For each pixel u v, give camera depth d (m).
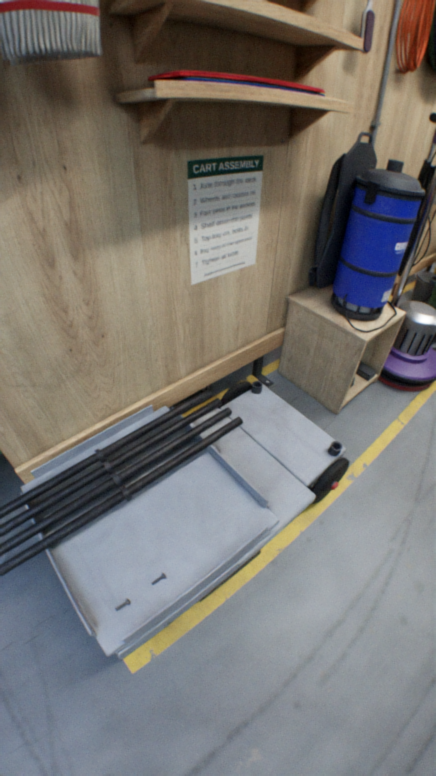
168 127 0.660
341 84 0.859
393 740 0.638
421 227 1.268
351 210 1.047
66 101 0.503
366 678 0.759
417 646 0.807
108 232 0.734
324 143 0.981
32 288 0.692
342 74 0.834
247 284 1.169
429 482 1.212
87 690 0.734
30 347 0.771
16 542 0.704
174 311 1.022
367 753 0.623
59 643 0.814
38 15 0.313
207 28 0.550
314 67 0.713
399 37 0.852
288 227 1.126
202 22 0.514
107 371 0.984
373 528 1.087
